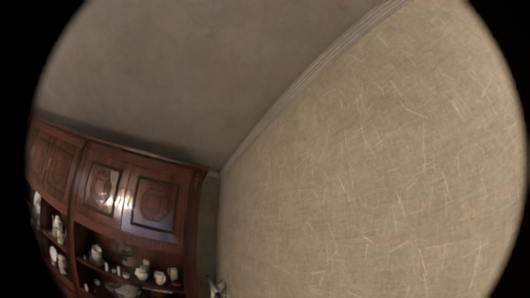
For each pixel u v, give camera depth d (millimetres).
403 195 203
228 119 761
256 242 592
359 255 240
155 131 795
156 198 765
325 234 328
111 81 379
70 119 410
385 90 262
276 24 346
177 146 977
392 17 215
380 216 231
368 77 304
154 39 307
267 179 632
